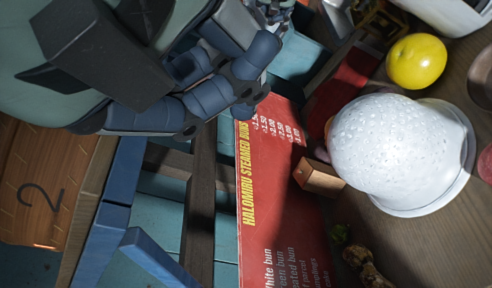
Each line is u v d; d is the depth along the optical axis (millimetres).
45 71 74
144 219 734
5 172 272
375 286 537
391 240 580
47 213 297
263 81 175
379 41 781
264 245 614
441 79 589
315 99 969
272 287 564
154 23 79
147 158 794
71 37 58
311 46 1110
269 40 137
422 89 621
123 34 65
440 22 554
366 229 641
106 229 215
